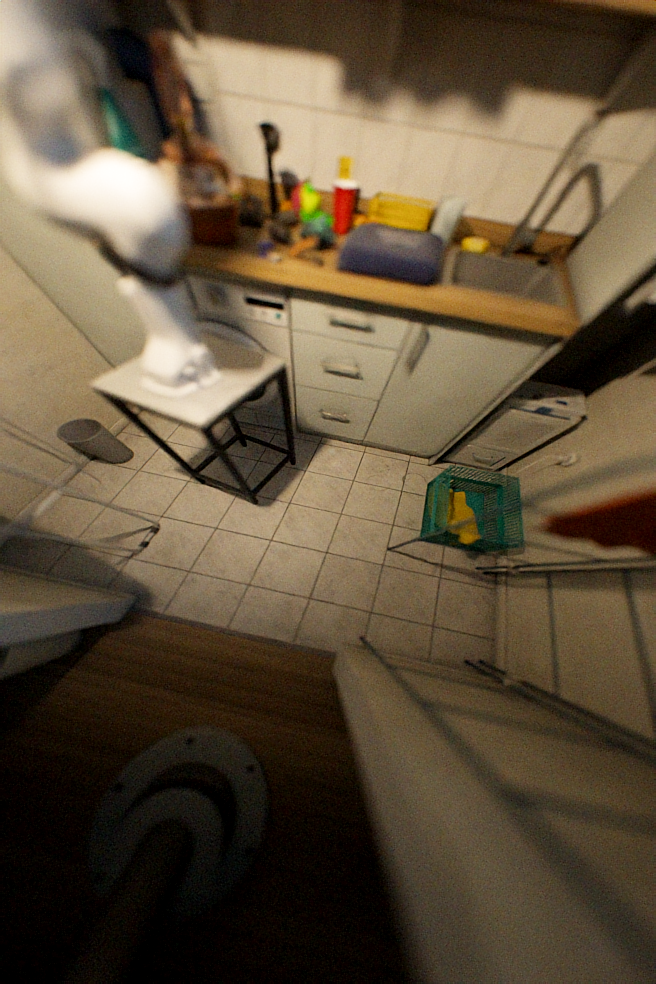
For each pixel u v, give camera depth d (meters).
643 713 0.596
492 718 0.506
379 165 0.758
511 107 0.630
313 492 1.359
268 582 1.125
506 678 0.857
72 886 0.705
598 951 0.197
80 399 1.197
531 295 0.862
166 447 0.967
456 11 0.542
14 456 1.044
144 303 0.494
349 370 0.984
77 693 0.899
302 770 0.850
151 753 0.809
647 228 0.565
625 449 0.866
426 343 0.817
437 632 1.081
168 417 0.653
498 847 0.268
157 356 0.590
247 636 1.019
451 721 0.546
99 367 1.224
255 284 0.764
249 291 0.787
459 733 0.500
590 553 0.848
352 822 0.803
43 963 0.646
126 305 0.919
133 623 1.012
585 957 0.192
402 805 0.331
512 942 0.191
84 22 0.569
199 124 0.756
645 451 0.804
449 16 0.548
